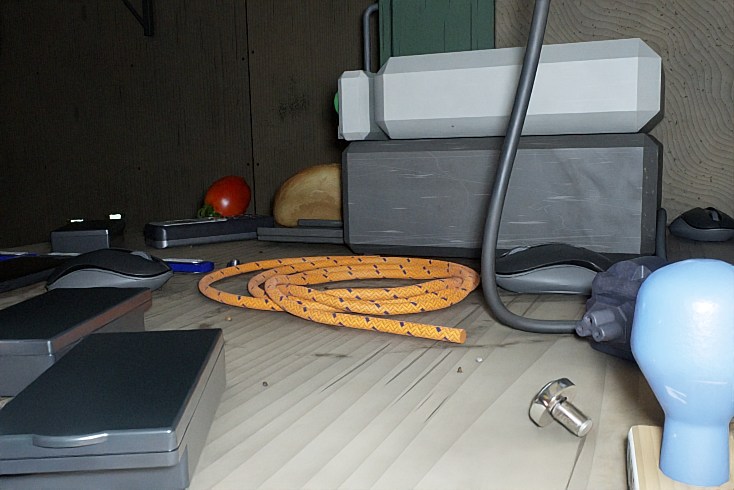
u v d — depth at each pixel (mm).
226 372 316
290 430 249
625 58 505
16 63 2280
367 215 607
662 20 782
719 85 768
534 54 333
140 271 481
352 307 409
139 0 2043
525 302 441
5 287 504
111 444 187
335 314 389
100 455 187
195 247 735
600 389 282
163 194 2107
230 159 1992
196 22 1973
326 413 264
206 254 682
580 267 447
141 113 2098
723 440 162
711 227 660
